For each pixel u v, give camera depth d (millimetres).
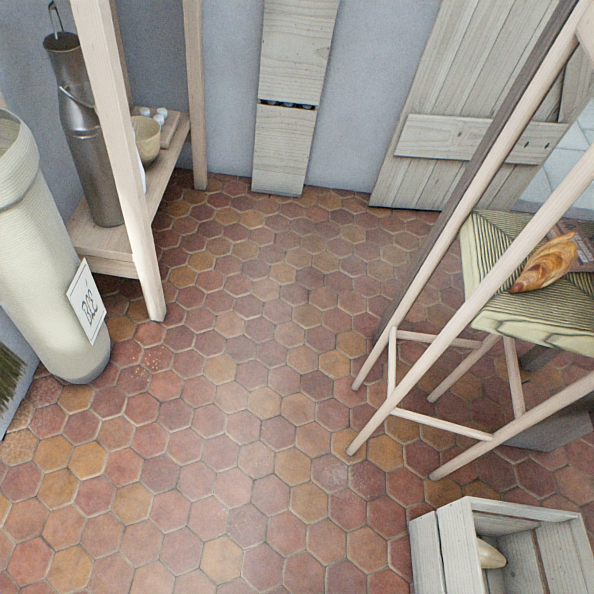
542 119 1037
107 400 934
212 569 759
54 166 918
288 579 754
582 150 1499
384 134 1177
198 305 1082
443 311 1089
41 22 798
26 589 737
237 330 1042
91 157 760
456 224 542
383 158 1236
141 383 957
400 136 1092
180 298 1093
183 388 955
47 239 627
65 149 951
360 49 1015
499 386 975
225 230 1231
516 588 715
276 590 745
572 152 1483
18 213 560
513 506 610
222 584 752
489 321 454
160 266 1150
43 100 842
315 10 907
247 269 1151
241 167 1345
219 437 893
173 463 862
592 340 434
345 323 1061
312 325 1056
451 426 666
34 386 948
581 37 345
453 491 844
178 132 1097
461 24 885
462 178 650
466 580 590
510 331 456
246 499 827
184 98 1192
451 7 862
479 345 753
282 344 1029
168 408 927
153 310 1011
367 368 871
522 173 1163
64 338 779
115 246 872
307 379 973
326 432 905
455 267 1174
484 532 765
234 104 1181
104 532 789
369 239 1224
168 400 943
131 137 658
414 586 749
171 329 1039
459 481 855
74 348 816
